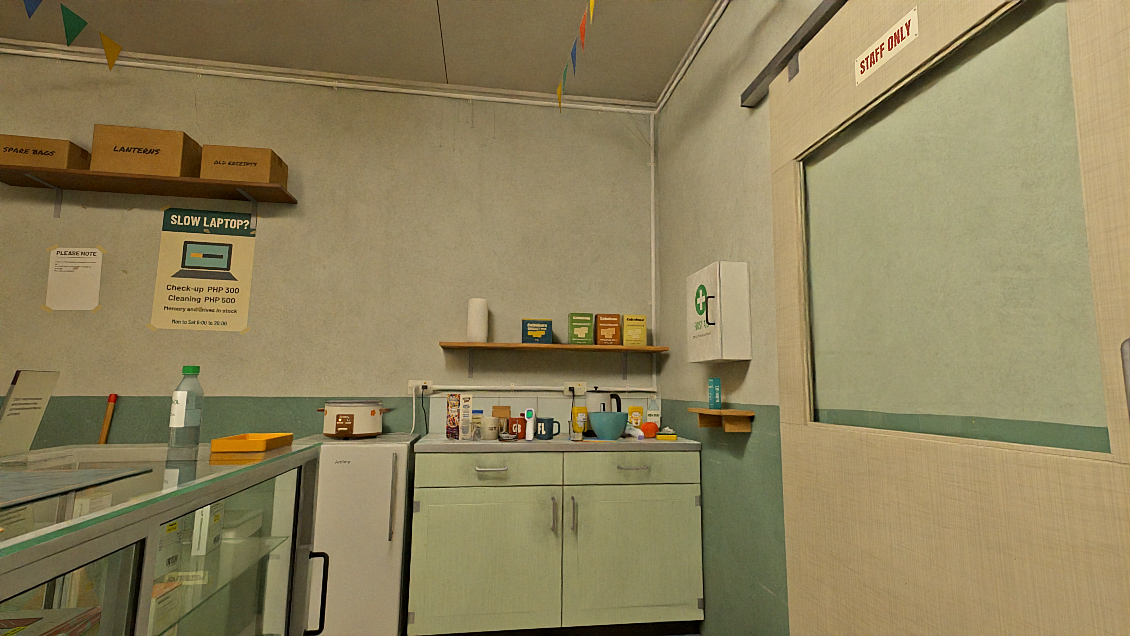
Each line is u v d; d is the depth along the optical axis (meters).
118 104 2.787
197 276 2.742
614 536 2.338
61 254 2.668
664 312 2.996
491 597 2.238
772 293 1.875
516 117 3.086
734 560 2.105
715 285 2.031
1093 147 0.864
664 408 2.953
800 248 1.648
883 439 1.277
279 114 2.896
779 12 1.893
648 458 2.403
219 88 2.867
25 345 2.603
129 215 2.733
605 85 3.028
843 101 1.458
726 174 2.265
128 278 2.698
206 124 2.837
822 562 1.492
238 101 2.874
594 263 3.053
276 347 2.758
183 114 2.826
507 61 2.818
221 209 2.798
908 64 1.239
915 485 1.183
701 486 2.433
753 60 2.066
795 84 1.688
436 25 2.551
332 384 2.776
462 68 2.884
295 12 2.484
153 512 0.645
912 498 1.190
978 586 1.035
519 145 3.070
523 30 2.576
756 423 1.960
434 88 3.032
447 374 2.864
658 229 3.132
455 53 2.758
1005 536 0.985
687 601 2.351
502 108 3.080
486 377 2.892
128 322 2.675
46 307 2.631
